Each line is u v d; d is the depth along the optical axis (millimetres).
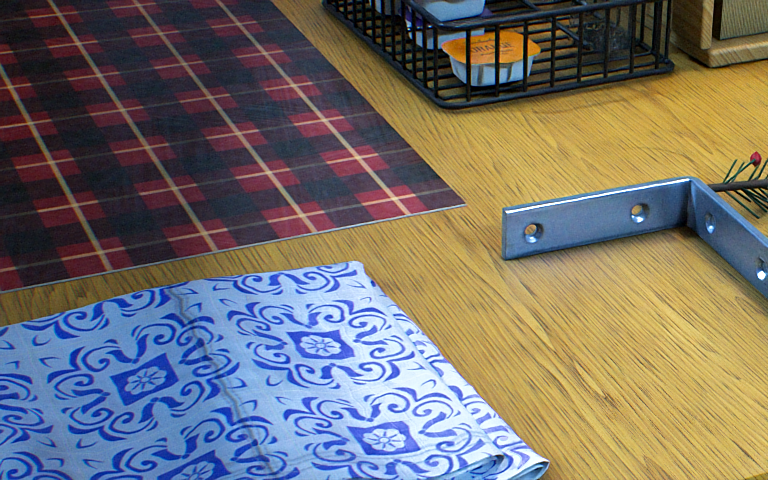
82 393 630
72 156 822
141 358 647
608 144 885
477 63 915
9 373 629
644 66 978
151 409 620
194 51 953
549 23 1038
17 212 767
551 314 724
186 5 1016
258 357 641
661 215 797
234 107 888
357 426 622
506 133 888
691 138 900
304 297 698
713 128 914
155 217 773
